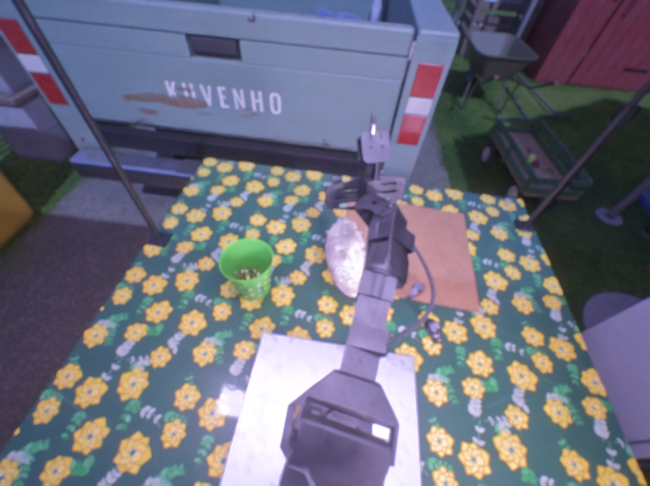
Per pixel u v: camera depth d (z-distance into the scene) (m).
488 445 0.664
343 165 1.500
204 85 1.267
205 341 0.779
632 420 1.051
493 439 0.672
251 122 1.376
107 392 0.690
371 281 0.372
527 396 0.735
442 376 0.755
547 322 0.870
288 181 1.219
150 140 1.526
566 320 0.878
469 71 3.621
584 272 2.032
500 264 1.000
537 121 2.616
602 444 0.678
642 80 4.030
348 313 0.853
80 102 0.619
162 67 1.230
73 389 0.690
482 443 0.666
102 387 0.696
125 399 0.683
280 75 1.197
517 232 1.103
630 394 1.063
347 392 0.298
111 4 1.076
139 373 0.720
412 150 1.387
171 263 0.929
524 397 0.734
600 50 3.811
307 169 1.547
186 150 1.548
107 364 0.729
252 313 0.837
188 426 0.656
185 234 1.008
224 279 0.903
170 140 1.511
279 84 1.225
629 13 3.504
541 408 0.720
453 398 0.723
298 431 0.281
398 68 1.124
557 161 2.366
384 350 0.317
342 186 0.506
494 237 1.080
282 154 1.493
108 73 1.278
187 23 1.094
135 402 0.680
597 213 2.434
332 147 1.496
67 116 1.476
